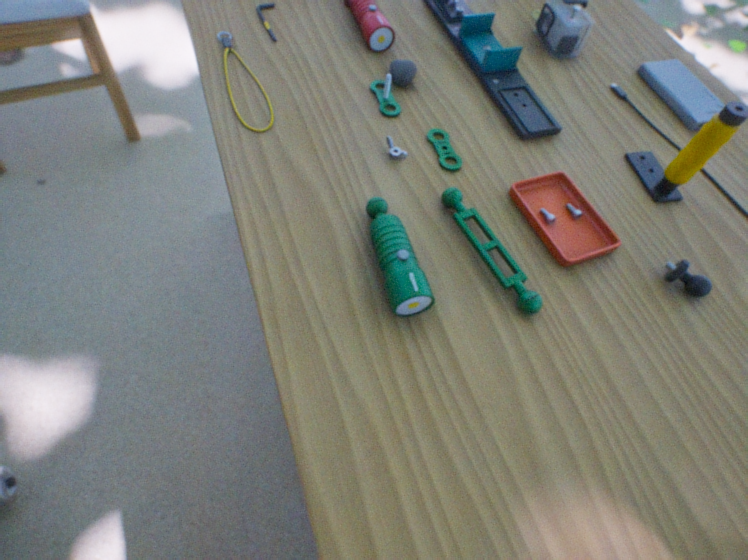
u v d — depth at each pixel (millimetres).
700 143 535
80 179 1531
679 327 503
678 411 452
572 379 458
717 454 434
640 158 634
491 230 526
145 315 1306
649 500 406
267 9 739
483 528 380
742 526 403
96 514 1046
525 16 809
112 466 1099
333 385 430
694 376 474
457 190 541
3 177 1503
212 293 1363
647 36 815
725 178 639
